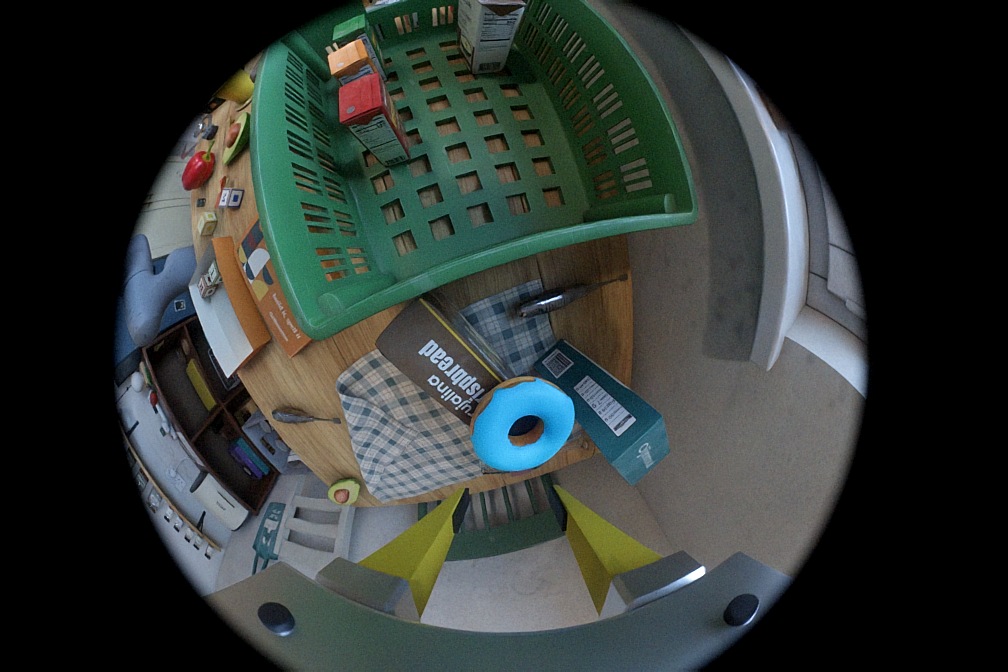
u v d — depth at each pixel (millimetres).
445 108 163
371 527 552
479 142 185
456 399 184
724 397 182
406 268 241
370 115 83
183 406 368
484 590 345
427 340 159
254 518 513
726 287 149
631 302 310
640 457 161
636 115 85
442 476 426
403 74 115
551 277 280
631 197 156
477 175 209
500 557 423
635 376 408
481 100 162
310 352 276
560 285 286
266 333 242
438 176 199
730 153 62
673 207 113
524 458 184
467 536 445
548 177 212
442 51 100
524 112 175
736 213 97
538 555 405
